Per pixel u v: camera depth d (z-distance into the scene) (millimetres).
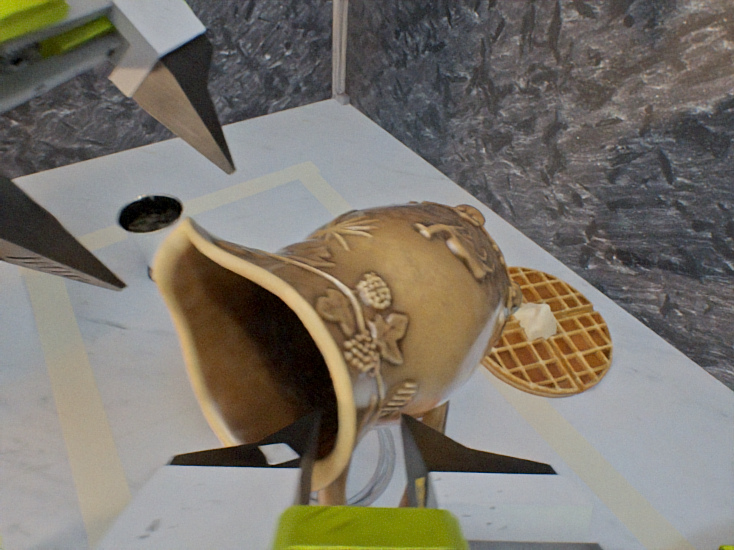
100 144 612
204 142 206
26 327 417
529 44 448
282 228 544
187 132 205
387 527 68
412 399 169
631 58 374
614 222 453
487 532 92
